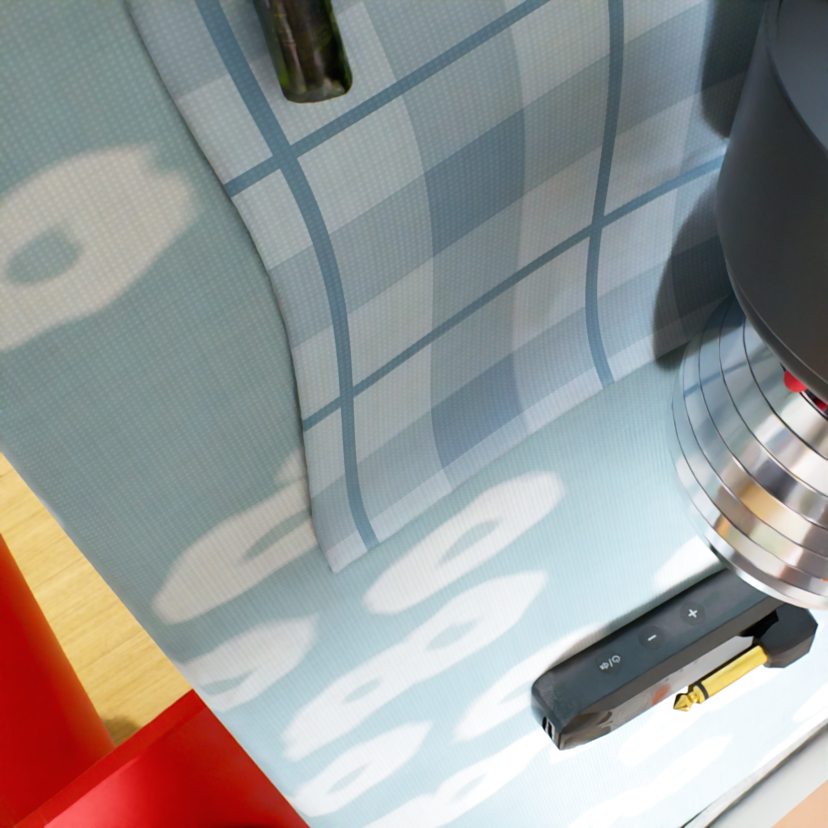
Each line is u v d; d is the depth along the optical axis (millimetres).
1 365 222
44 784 786
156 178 216
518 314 289
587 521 363
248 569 295
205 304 239
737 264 259
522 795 461
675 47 262
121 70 199
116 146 207
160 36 198
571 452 337
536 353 301
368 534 310
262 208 230
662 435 356
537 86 249
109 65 197
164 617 292
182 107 208
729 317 302
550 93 252
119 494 258
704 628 416
